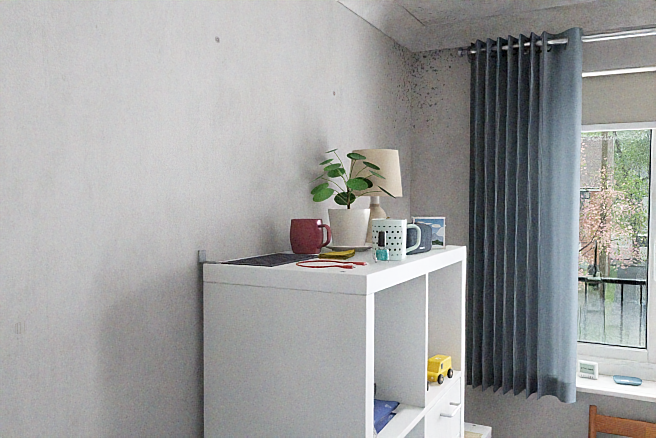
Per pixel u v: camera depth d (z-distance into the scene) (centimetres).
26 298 92.7
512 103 224.7
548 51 218.7
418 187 253.8
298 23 166.7
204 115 130.6
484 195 234.9
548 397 232.1
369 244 164.0
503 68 226.9
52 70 96.0
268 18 152.9
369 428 112.9
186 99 125.1
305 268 120.0
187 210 126.1
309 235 148.4
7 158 89.4
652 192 229.8
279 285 119.1
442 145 248.4
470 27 238.0
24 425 92.8
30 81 92.6
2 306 89.2
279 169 159.1
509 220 225.4
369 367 112.3
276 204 158.1
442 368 166.2
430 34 246.2
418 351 145.3
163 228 119.7
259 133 150.2
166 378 121.4
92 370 104.5
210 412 128.2
